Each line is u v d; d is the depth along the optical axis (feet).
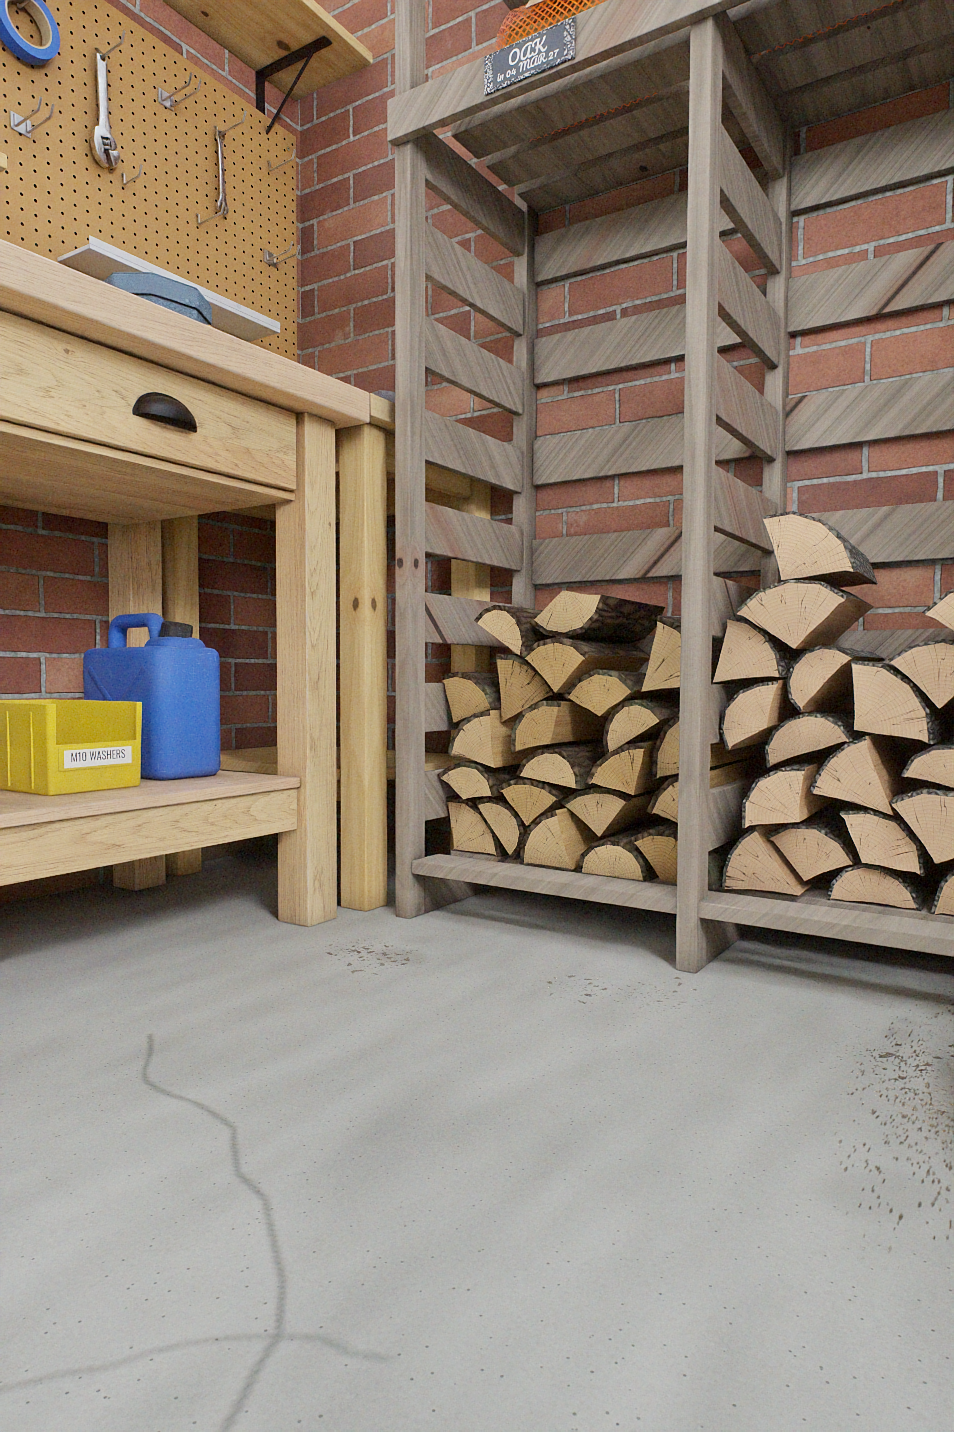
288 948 4.421
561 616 4.832
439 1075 3.012
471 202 5.294
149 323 3.690
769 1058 3.160
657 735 4.981
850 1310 1.901
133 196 5.753
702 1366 1.744
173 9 6.055
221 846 6.607
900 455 4.798
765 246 4.681
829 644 4.640
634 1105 2.806
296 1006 3.640
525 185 5.624
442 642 5.181
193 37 6.196
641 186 5.536
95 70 5.510
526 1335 1.823
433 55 6.342
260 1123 2.684
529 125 4.961
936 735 3.950
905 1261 2.062
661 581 5.560
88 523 5.637
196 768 4.687
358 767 5.101
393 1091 2.894
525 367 5.841
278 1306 1.904
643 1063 3.113
